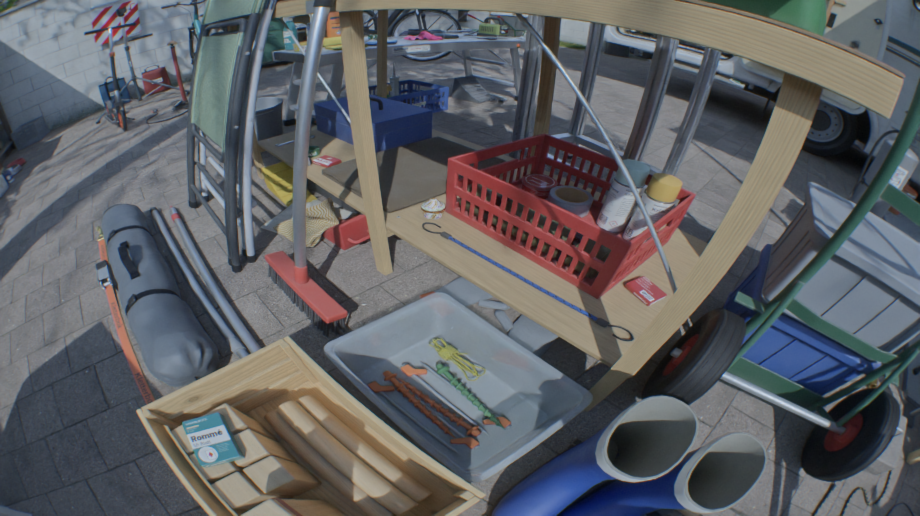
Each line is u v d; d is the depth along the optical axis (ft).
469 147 3.727
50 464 1.169
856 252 1.248
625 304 2.136
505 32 6.078
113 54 5.267
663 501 0.982
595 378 2.278
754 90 8.053
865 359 1.380
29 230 3.407
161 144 5.574
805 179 5.359
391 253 3.297
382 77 4.409
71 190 4.303
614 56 17.266
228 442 1.311
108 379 1.960
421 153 3.644
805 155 6.700
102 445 1.487
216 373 1.581
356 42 1.688
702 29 0.613
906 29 2.389
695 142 6.142
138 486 1.310
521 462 1.781
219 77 2.301
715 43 0.616
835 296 1.468
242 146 2.491
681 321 1.238
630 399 2.117
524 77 3.665
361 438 1.864
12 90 5.927
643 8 0.676
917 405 1.334
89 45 7.111
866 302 1.306
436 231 2.685
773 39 0.503
